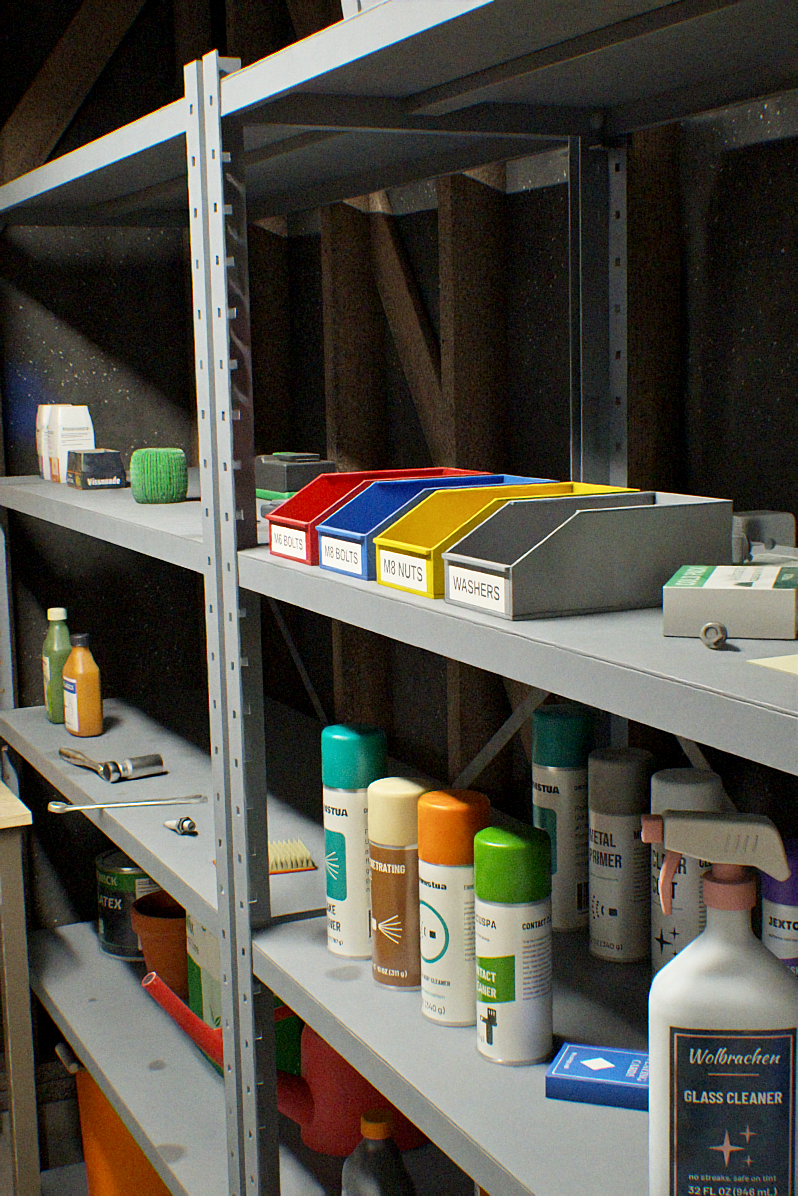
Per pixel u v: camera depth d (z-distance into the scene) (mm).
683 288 1887
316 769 2369
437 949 1446
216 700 1705
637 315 1873
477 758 2191
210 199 1595
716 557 1229
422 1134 2067
